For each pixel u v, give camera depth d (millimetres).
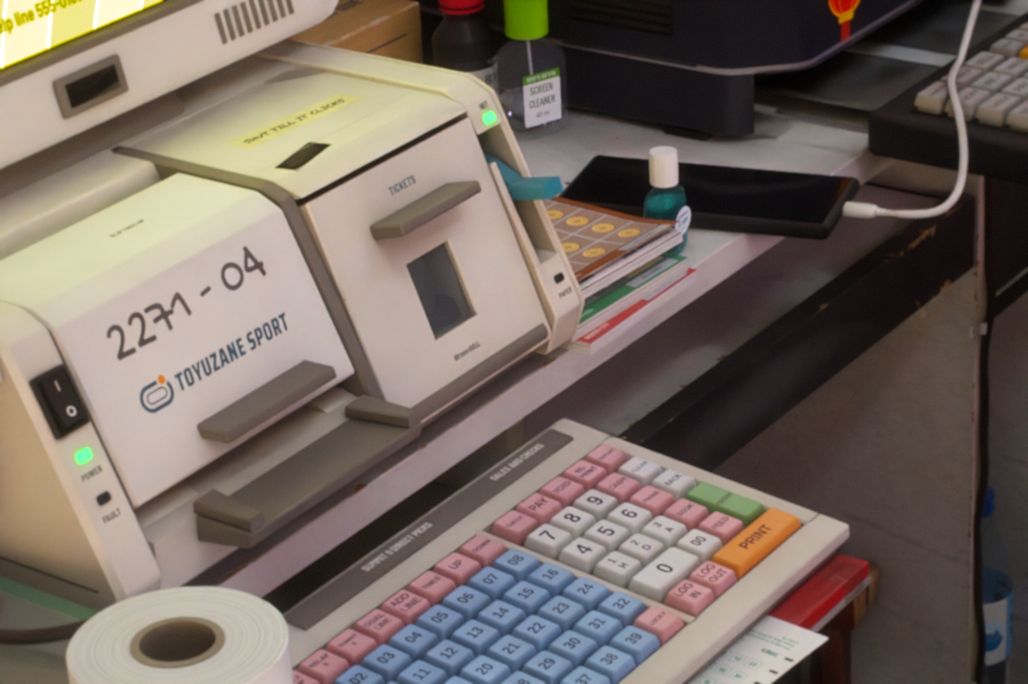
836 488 1877
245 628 872
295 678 1117
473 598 1172
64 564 1074
